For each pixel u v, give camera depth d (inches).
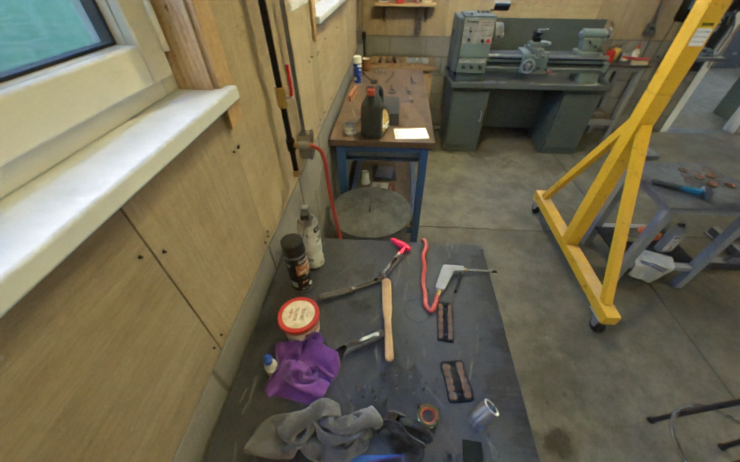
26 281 11.76
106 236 16.53
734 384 64.83
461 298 37.87
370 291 38.56
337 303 37.23
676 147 142.98
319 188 64.96
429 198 112.57
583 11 124.17
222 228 27.90
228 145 28.34
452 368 31.54
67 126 16.26
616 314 68.07
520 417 28.27
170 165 21.04
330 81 71.46
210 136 25.49
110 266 16.84
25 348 13.02
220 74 25.74
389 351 31.19
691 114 172.02
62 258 13.03
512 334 72.95
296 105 47.45
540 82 123.81
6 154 13.74
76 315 15.10
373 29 132.27
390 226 65.82
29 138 14.58
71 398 15.03
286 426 25.84
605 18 125.32
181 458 23.55
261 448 25.74
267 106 36.66
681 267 78.30
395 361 32.04
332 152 77.37
